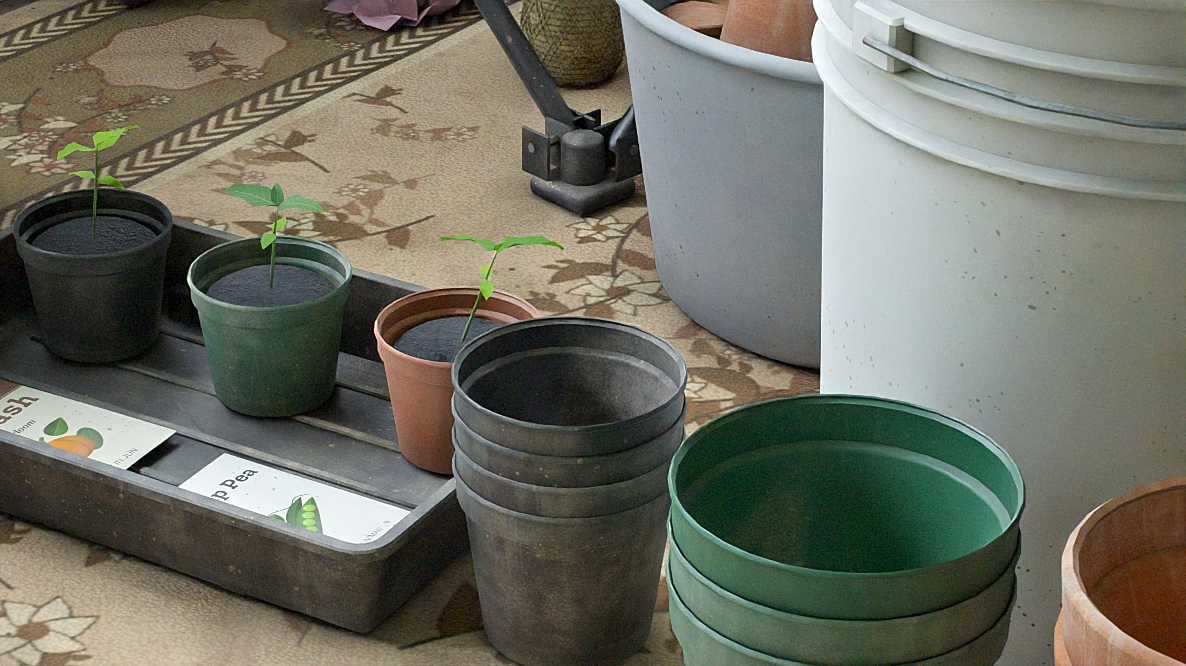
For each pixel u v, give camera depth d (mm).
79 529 1434
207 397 1562
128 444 1503
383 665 1352
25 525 1456
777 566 1117
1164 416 1235
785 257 1563
